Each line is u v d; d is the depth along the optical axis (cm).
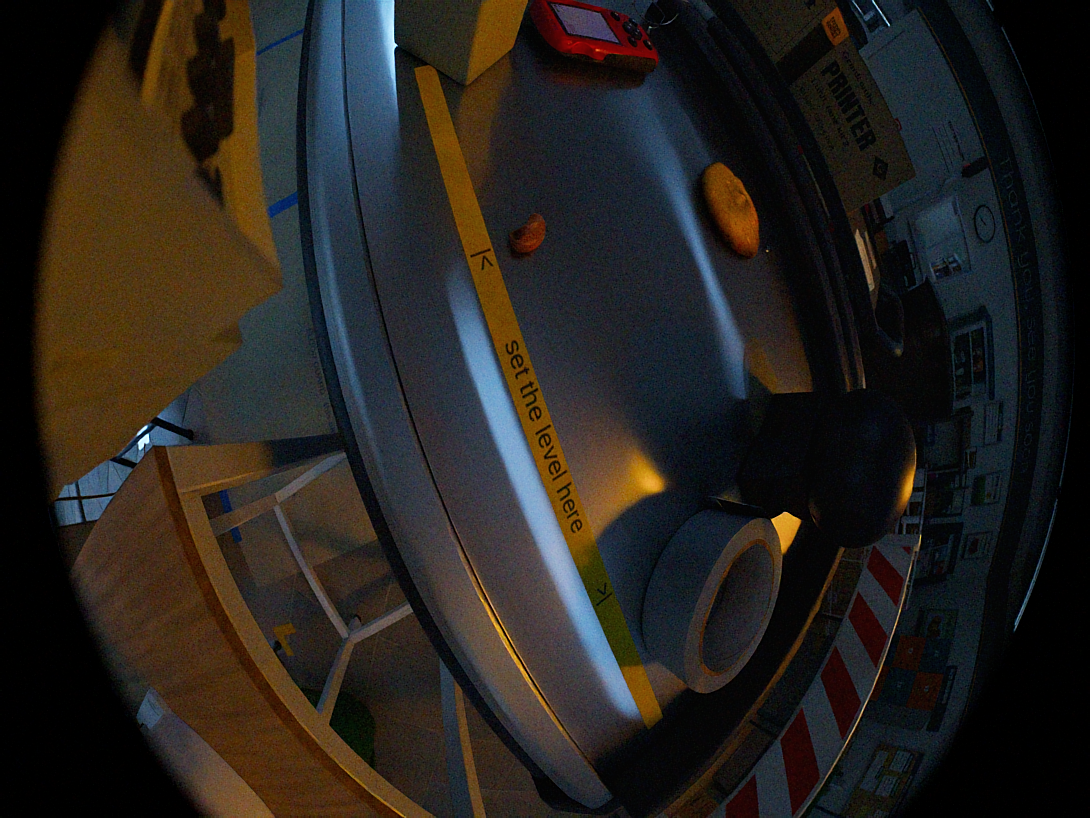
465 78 17.3
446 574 11.6
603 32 21.5
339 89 12.8
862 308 38.3
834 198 38.0
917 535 35.4
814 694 29.8
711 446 20.6
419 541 11.5
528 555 15.0
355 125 14.9
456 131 17.3
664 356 20.1
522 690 11.5
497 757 73.0
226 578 9.7
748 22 43.1
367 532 78.3
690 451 19.8
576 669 14.6
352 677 63.9
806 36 33.5
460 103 17.7
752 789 19.5
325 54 12.5
